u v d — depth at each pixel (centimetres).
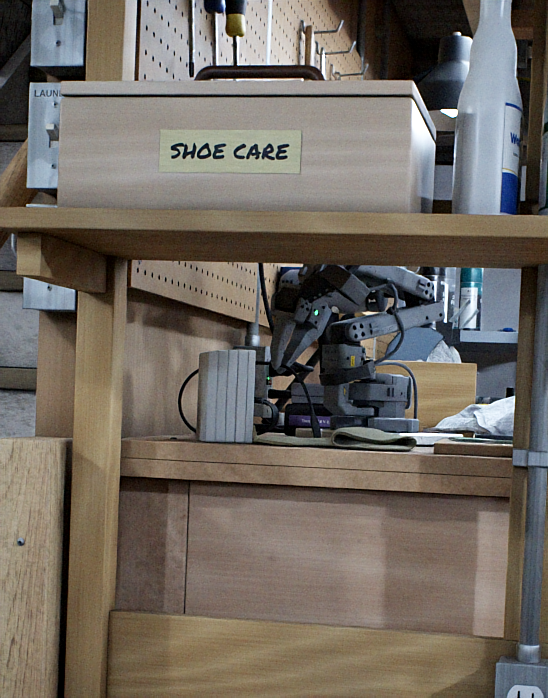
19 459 131.5
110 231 113.3
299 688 132.5
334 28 248.4
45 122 134.5
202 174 112.2
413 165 111.3
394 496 139.1
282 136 110.8
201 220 110.8
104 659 135.4
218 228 110.6
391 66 342.2
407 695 130.6
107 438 133.4
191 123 112.2
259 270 188.5
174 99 112.4
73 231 114.4
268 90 110.9
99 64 132.2
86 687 134.7
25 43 351.6
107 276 132.8
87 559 134.2
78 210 112.7
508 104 113.8
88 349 133.4
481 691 129.2
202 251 125.6
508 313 427.8
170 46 151.5
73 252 123.6
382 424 162.5
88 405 133.6
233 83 111.4
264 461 138.7
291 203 110.9
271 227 109.7
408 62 374.3
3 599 132.3
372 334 162.1
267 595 142.0
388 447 140.3
